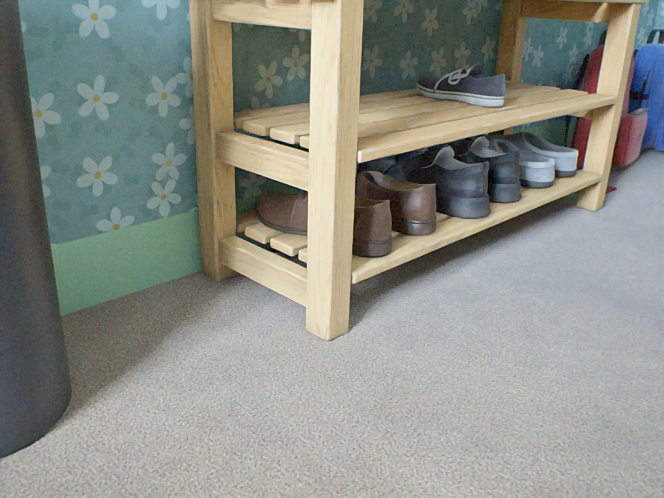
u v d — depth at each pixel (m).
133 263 0.927
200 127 0.910
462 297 0.962
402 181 1.010
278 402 0.706
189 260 0.998
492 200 1.115
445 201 1.044
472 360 0.799
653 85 1.802
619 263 1.103
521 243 1.175
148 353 0.789
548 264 1.089
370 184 0.992
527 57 1.562
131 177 0.894
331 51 0.697
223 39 0.863
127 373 0.747
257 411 0.690
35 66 0.759
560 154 1.272
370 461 0.623
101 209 0.875
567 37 1.680
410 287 0.988
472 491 0.589
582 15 1.280
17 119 0.548
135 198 0.908
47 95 0.779
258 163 0.846
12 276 0.566
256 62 0.989
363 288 0.979
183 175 0.954
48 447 0.623
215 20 0.840
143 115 0.879
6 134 0.535
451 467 0.618
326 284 0.800
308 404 0.705
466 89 1.101
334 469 0.611
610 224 1.290
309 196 0.781
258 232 0.949
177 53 0.888
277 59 1.017
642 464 0.628
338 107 0.716
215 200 0.934
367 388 0.736
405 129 0.907
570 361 0.803
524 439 0.660
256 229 0.959
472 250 1.136
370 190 0.993
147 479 0.589
